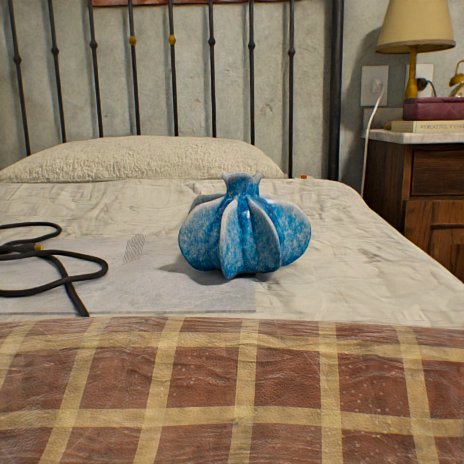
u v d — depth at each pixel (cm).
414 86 119.3
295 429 24.1
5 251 62.4
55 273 54.4
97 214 83.4
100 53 133.6
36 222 80.7
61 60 134.2
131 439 23.8
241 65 133.4
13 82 135.9
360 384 25.3
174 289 48.4
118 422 24.5
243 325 27.8
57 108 137.4
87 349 26.8
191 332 27.2
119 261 58.5
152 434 24.0
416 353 26.2
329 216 79.5
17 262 59.1
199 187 91.1
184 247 52.1
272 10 129.8
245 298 45.6
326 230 72.5
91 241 68.6
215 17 130.6
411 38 110.0
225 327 27.6
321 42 131.5
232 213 49.2
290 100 131.7
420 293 46.7
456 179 104.1
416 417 24.1
